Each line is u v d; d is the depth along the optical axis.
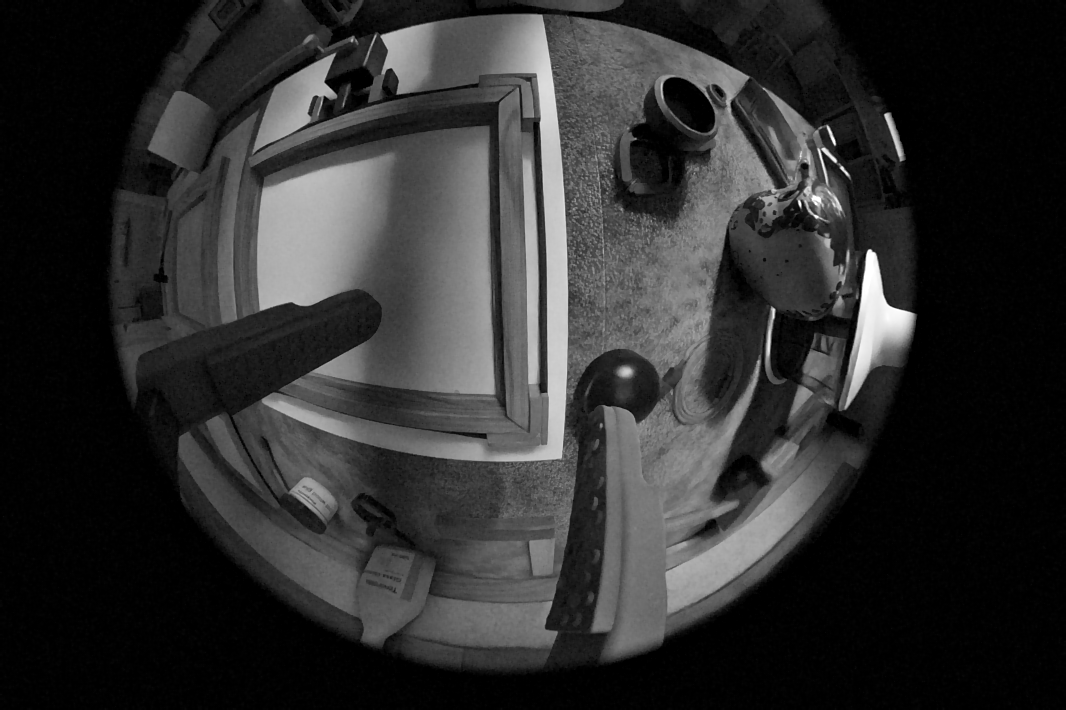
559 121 0.167
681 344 0.167
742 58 1.016
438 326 0.162
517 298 0.142
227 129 0.169
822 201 0.064
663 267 0.167
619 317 0.167
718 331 0.164
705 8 0.785
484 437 0.151
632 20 1.021
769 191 0.121
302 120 0.162
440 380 0.162
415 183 0.162
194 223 0.169
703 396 0.167
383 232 0.162
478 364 0.162
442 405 0.154
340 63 0.132
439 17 1.026
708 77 0.166
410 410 0.143
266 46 0.666
